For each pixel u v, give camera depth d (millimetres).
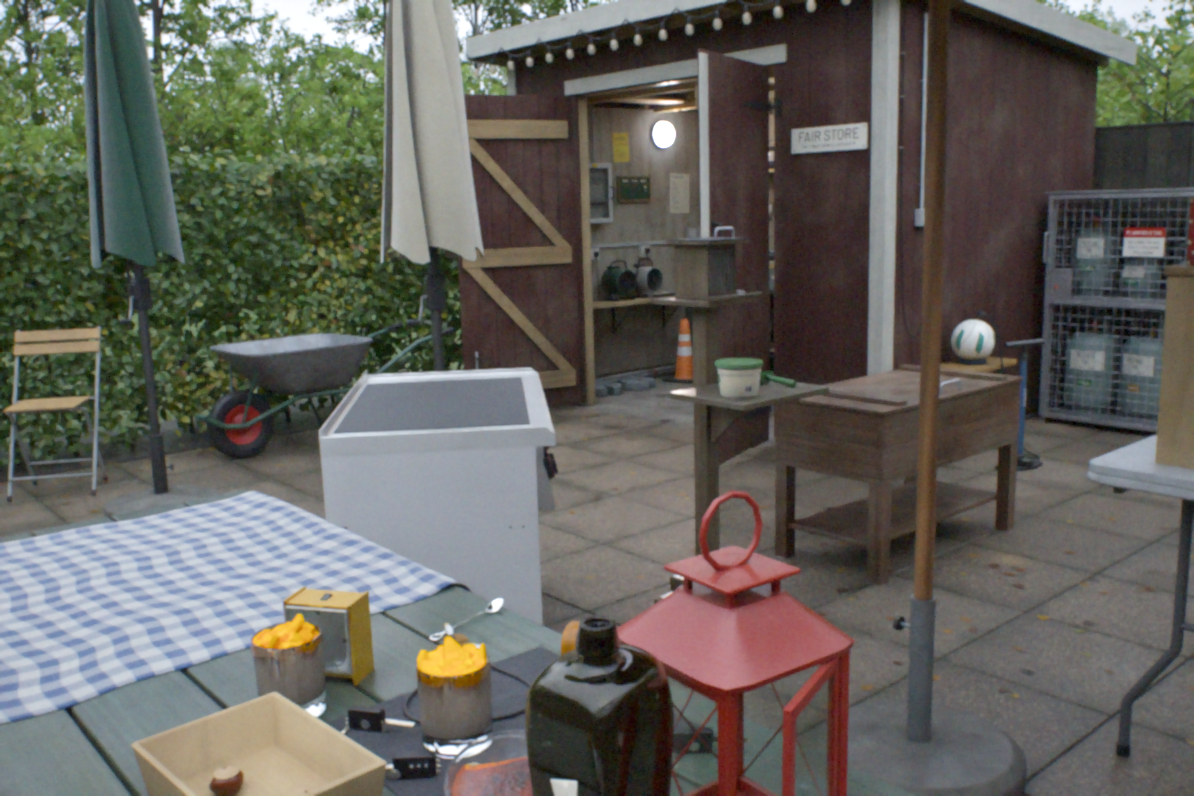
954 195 5454
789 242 5535
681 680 848
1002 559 3864
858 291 5248
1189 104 8958
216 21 23812
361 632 1311
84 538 1930
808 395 3252
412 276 7018
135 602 1600
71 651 1422
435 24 3904
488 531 2785
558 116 6609
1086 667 2960
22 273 5450
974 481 4933
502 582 2814
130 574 1727
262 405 5858
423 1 3887
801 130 5359
